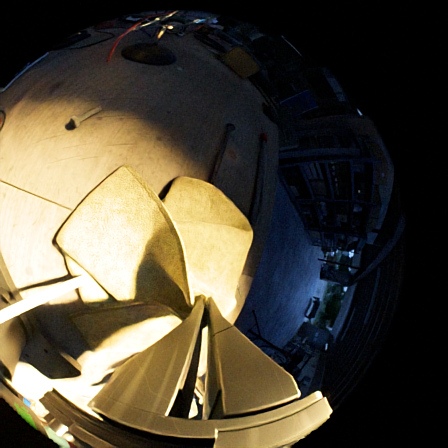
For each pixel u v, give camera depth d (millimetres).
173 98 107
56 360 77
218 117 135
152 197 94
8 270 65
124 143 99
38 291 82
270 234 1755
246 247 137
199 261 126
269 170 190
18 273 71
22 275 73
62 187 84
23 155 58
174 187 113
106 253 93
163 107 106
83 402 98
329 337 3727
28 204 71
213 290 130
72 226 81
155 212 96
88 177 93
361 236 1140
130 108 93
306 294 4051
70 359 88
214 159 139
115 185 90
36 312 80
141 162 109
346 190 1110
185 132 121
